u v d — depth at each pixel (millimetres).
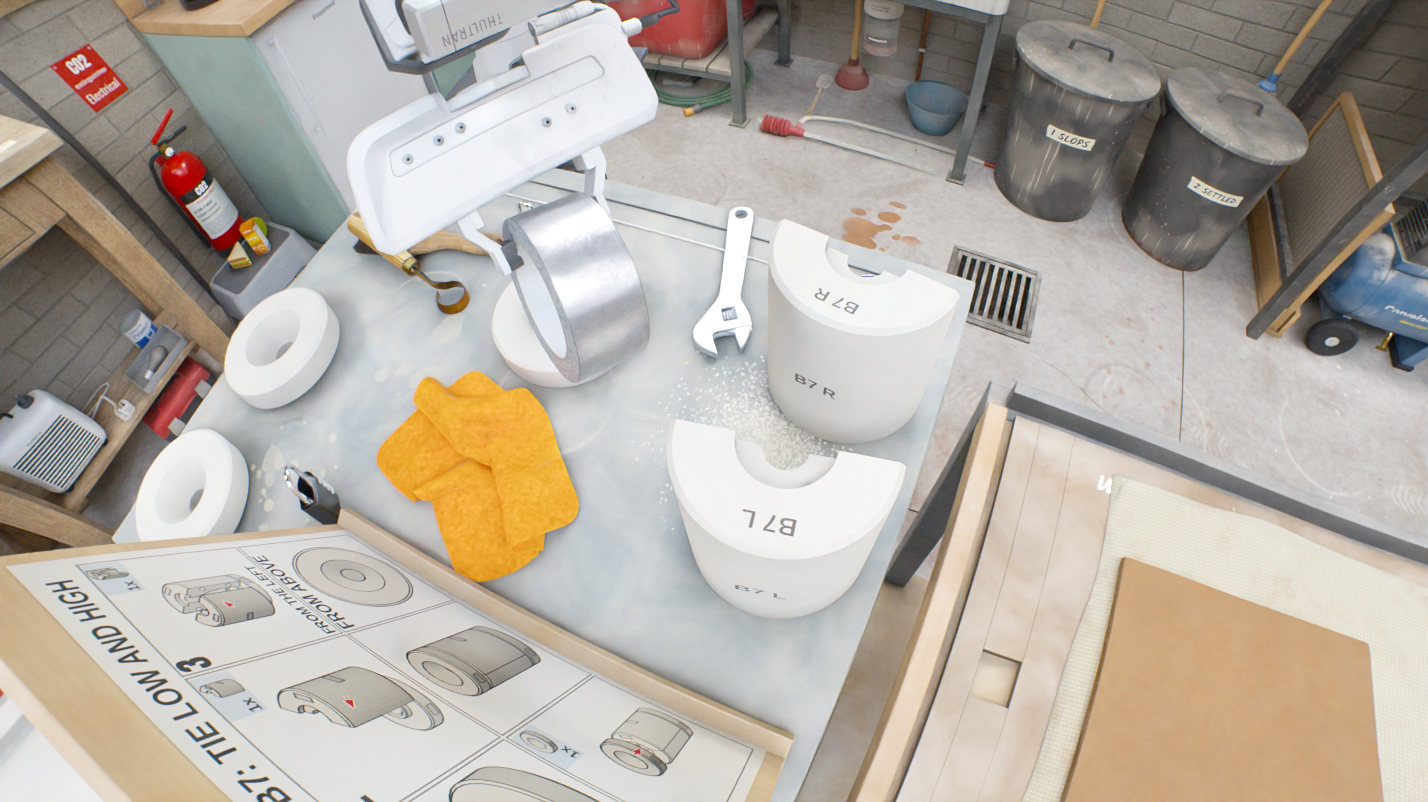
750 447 420
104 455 1399
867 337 450
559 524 561
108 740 206
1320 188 1462
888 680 1023
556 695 429
